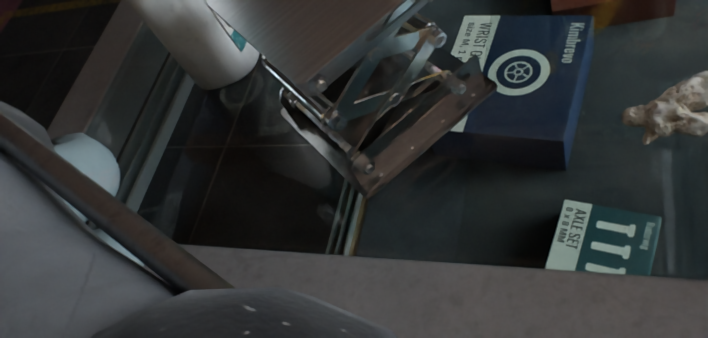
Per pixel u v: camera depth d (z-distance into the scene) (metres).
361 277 0.308
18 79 2.425
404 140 0.336
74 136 0.107
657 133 0.286
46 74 2.370
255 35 0.287
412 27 0.315
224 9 0.308
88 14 2.513
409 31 0.319
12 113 0.051
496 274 0.284
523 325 0.267
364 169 0.323
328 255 0.323
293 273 0.324
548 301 0.269
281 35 0.280
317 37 0.270
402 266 0.303
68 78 2.299
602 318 0.257
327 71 0.273
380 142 0.324
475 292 0.283
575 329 0.258
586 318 0.259
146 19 0.377
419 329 0.283
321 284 0.314
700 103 0.284
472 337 0.272
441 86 0.328
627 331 0.251
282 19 0.286
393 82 0.372
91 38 2.399
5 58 2.558
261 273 0.331
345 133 0.363
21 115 0.053
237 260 0.342
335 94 0.384
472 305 0.280
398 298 0.295
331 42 0.265
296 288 0.318
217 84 0.424
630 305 0.256
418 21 0.313
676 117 0.282
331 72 0.274
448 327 0.278
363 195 0.334
